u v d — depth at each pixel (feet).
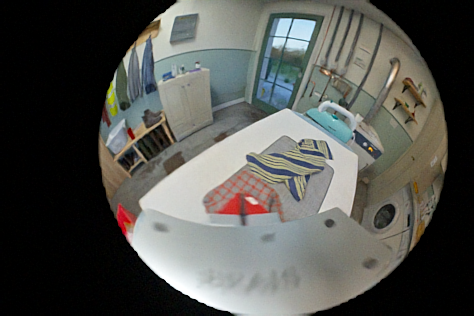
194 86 3.034
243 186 0.679
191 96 3.180
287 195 0.730
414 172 1.347
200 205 0.531
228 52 3.939
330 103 1.461
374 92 2.666
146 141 2.226
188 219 0.431
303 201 0.717
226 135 4.846
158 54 1.165
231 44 3.648
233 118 5.853
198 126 4.367
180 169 0.611
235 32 3.143
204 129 4.768
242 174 0.725
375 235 1.601
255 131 1.109
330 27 2.026
